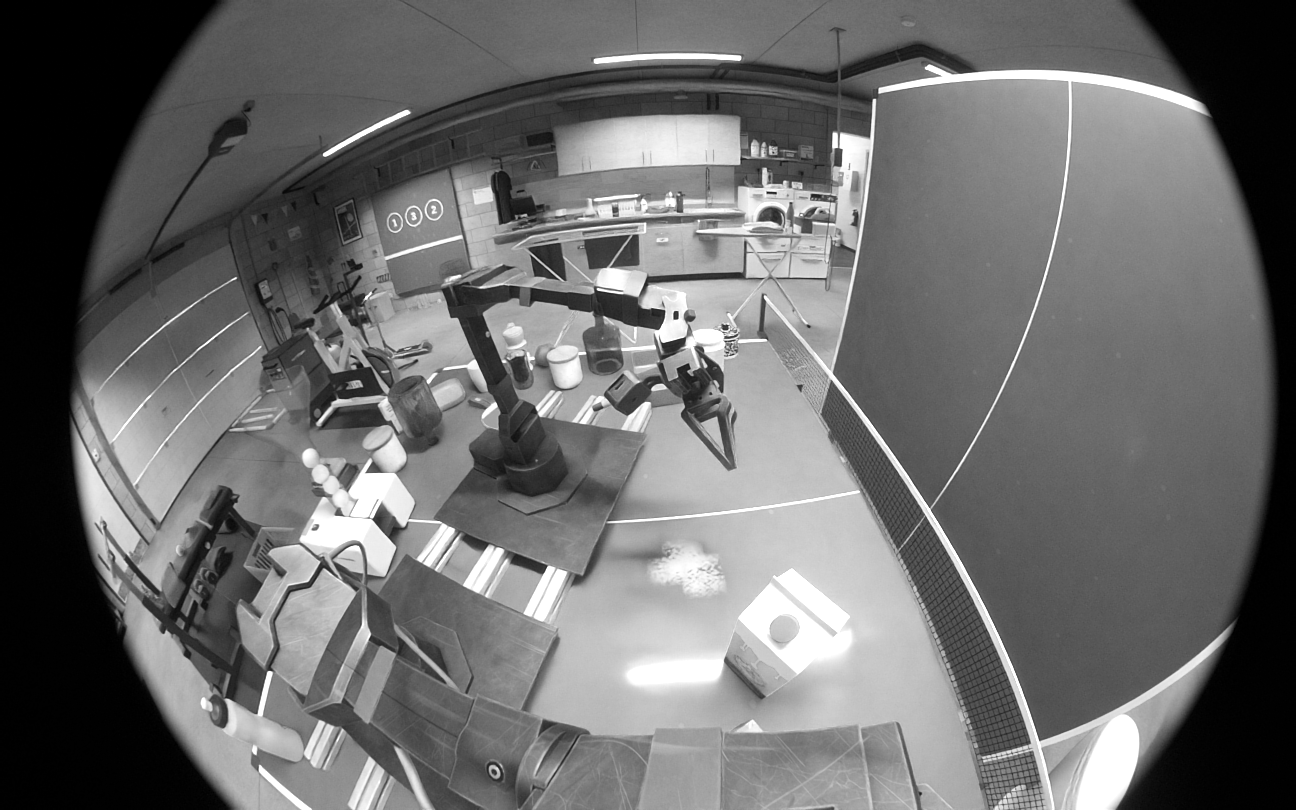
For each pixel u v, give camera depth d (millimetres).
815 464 787
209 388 1812
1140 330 217
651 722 374
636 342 3035
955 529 708
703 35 2005
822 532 635
